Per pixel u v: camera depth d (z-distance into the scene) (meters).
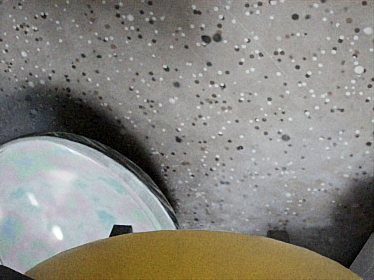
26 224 0.225
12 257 0.219
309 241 0.204
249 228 0.210
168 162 0.197
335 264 0.069
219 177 0.194
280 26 0.144
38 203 0.225
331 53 0.144
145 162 0.201
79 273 0.060
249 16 0.144
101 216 0.229
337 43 0.142
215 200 0.204
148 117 0.184
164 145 0.191
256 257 0.062
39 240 0.233
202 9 0.147
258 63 0.155
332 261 0.071
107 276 0.058
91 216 0.231
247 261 0.061
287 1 0.138
